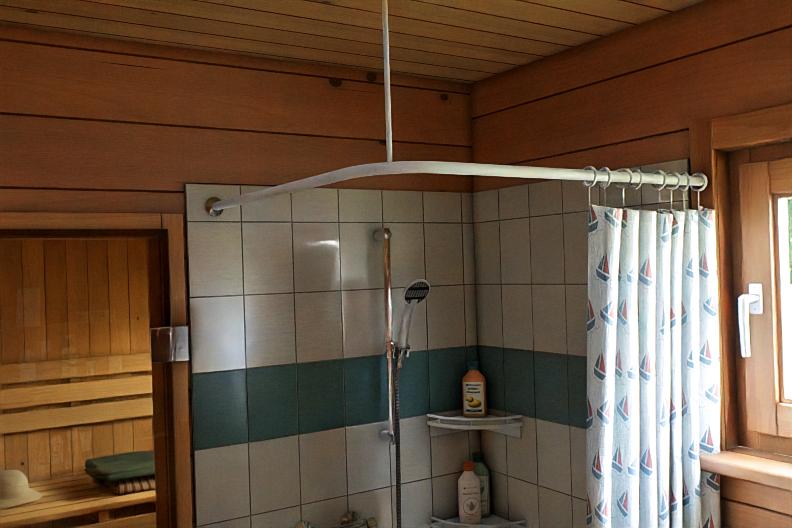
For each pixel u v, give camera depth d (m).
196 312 2.048
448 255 2.490
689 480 1.709
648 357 1.626
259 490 2.132
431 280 2.453
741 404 1.811
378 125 2.372
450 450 2.480
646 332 1.625
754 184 1.747
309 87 2.250
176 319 2.010
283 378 2.177
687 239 1.696
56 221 1.860
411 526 2.396
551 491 2.270
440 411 2.462
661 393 1.657
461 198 2.523
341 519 2.263
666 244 1.642
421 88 2.463
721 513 1.799
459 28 1.963
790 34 1.639
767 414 1.735
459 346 2.508
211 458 2.062
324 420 2.243
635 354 1.604
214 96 2.097
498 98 2.444
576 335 2.170
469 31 1.991
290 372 2.188
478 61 2.287
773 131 1.660
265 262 2.154
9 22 1.809
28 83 1.852
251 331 2.129
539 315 2.295
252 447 2.124
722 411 1.788
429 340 2.445
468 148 2.556
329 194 2.265
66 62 1.898
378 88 2.375
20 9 1.724
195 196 2.052
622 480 1.614
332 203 2.270
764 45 1.689
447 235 2.490
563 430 2.223
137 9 1.748
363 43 2.067
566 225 2.192
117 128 1.960
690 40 1.846
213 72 2.097
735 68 1.749
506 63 2.323
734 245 1.816
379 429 2.341
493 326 2.476
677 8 1.861
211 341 2.068
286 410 2.180
